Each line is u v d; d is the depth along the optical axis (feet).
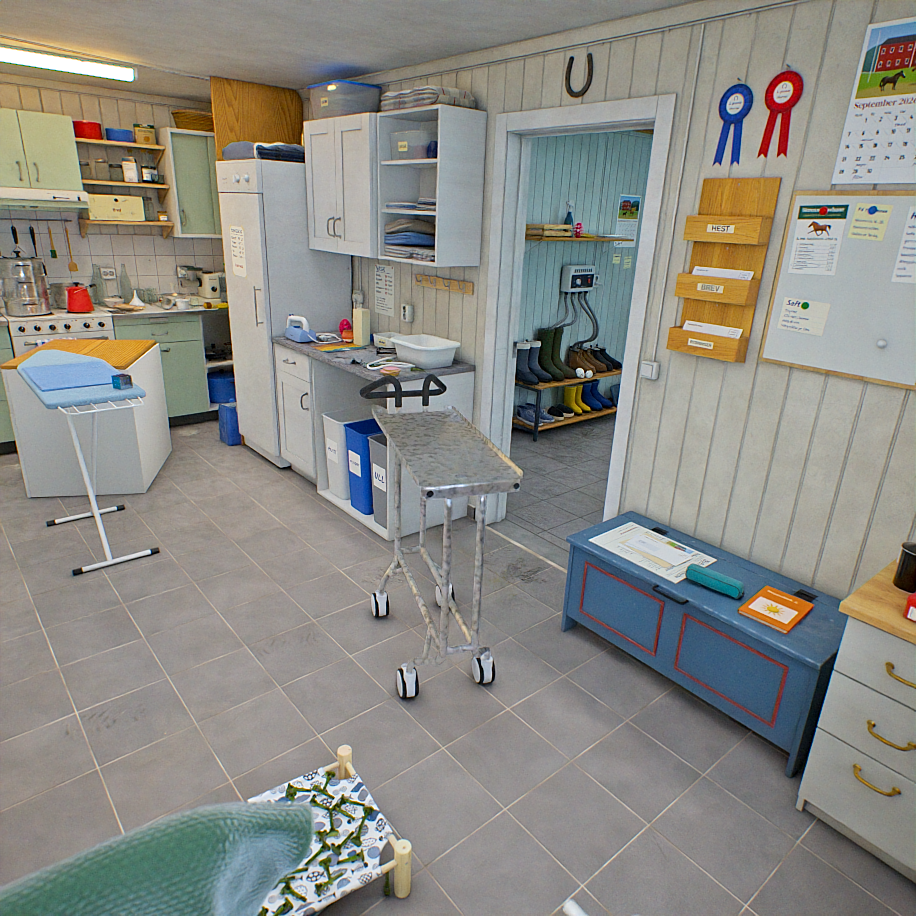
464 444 7.574
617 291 19.152
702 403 8.376
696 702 8.016
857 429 7.047
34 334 14.145
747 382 7.869
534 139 15.483
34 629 8.844
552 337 17.187
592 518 12.763
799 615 7.100
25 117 13.662
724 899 5.725
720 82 7.437
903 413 6.713
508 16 8.204
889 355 6.646
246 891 3.019
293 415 13.446
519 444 16.687
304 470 13.504
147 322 15.546
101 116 15.407
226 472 14.183
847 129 6.572
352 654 8.601
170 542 11.202
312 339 12.810
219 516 12.194
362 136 11.094
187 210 16.253
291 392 13.302
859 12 6.333
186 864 2.641
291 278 13.256
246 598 9.711
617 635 8.491
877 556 7.148
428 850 6.028
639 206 18.649
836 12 6.474
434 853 6.003
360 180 11.440
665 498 9.093
